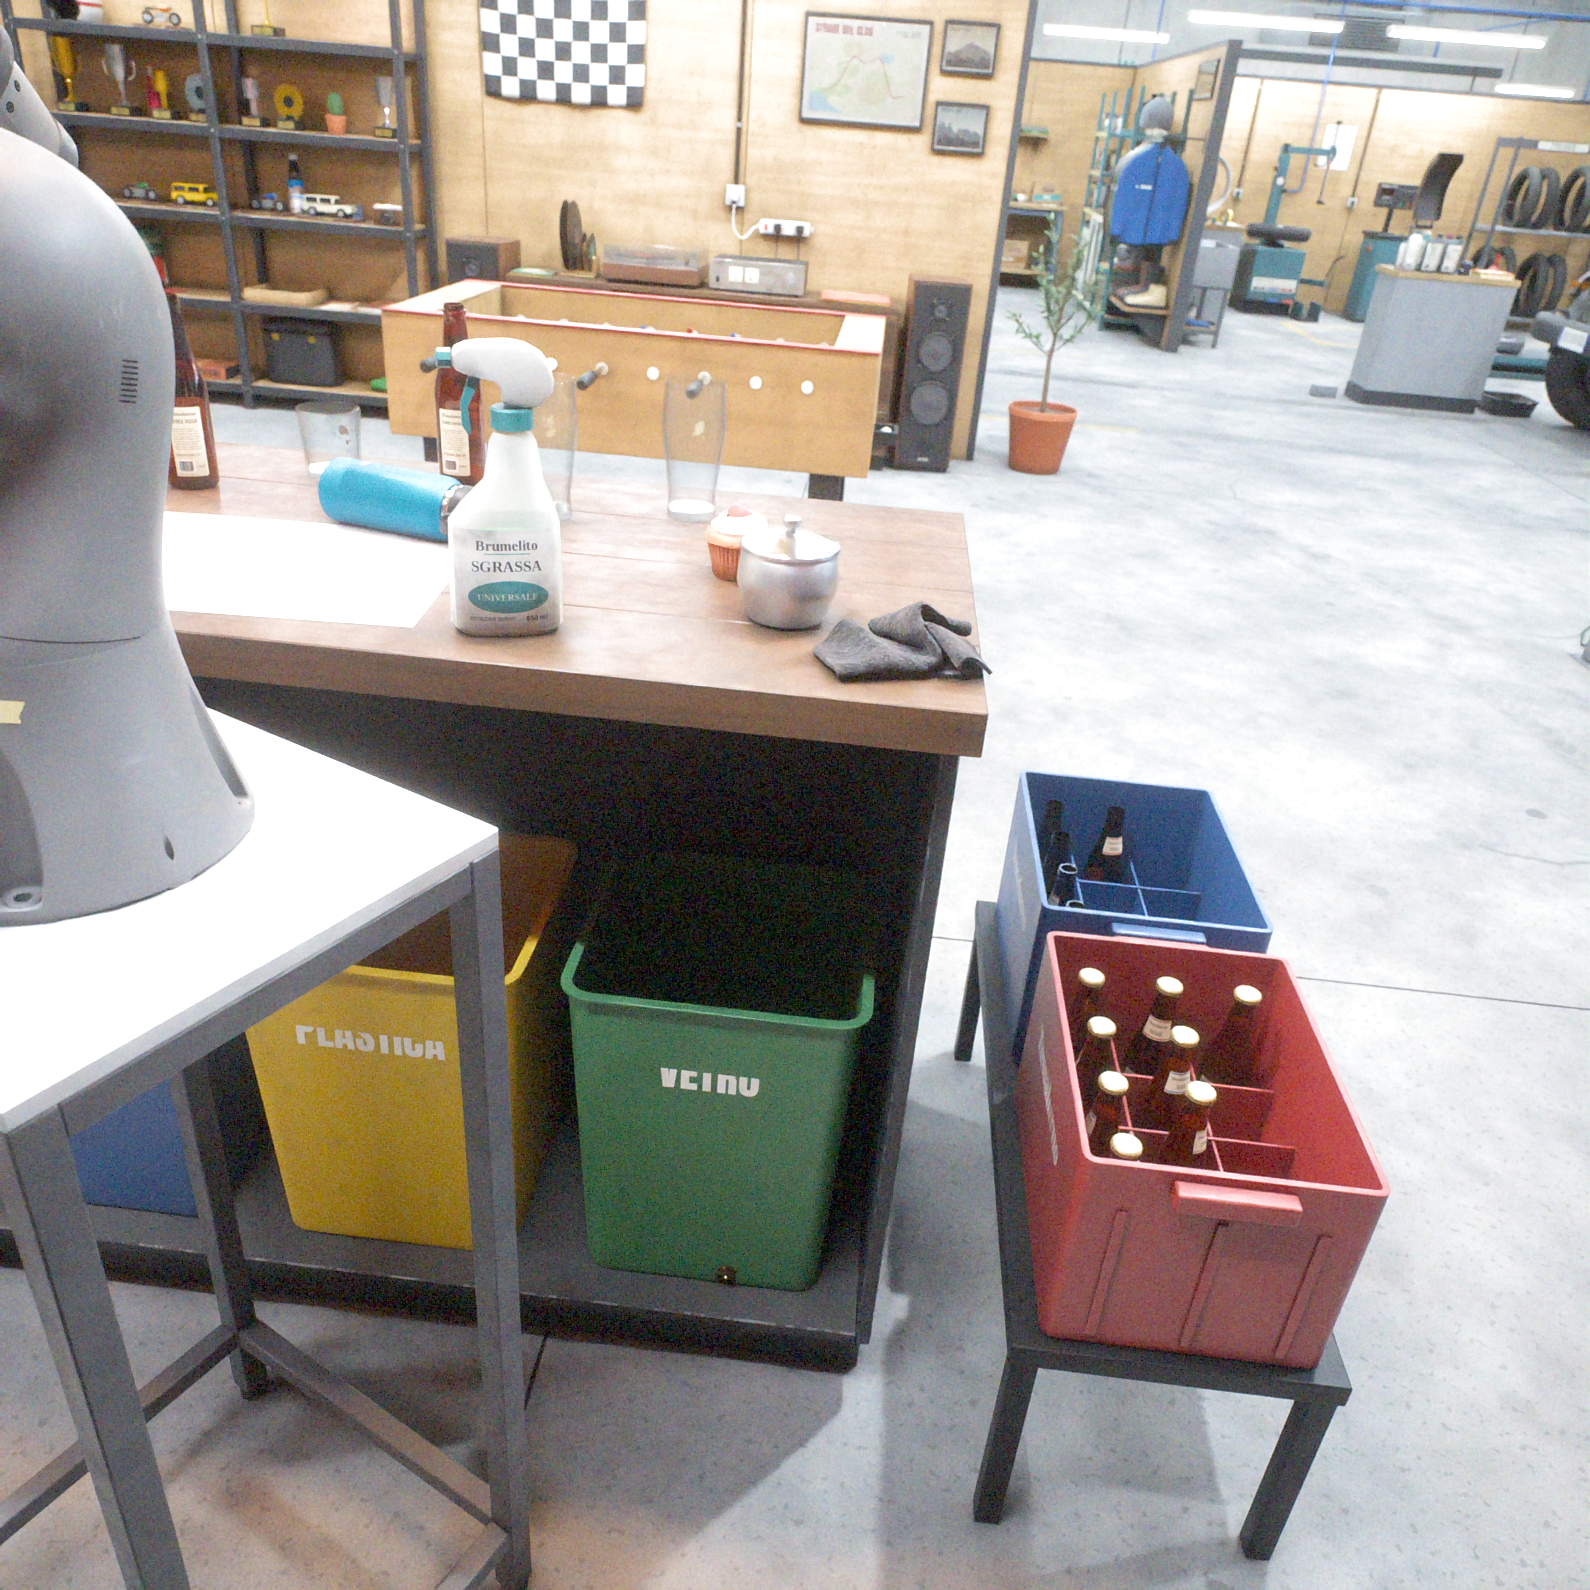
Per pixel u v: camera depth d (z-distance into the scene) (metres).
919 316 5.663
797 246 5.906
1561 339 7.576
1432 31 12.154
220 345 6.370
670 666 1.147
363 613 1.205
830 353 3.422
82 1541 1.392
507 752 1.692
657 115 5.699
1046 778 1.956
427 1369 1.609
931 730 1.117
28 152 0.676
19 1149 0.655
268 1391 1.567
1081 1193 1.239
